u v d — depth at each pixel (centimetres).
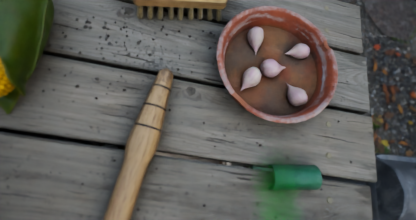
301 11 36.4
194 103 29.0
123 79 28.3
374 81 139.1
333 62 31.0
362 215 28.9
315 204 28.2
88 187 24.4
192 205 25.7
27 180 23.6
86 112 26.4
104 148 25.8
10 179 23.3
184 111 28.5
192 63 30.5
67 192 23.9
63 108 26.1
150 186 25.5
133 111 27.4
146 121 24.3
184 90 29.3
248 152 28.5
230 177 27.3
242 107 30.0
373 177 30.6
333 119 32.0
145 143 23.6
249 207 26.7
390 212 70.0
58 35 28.3
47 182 23.8
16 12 22.5
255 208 26.8
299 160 29.4
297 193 28.2
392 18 156.0
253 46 31.5
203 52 31.2
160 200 25.3
